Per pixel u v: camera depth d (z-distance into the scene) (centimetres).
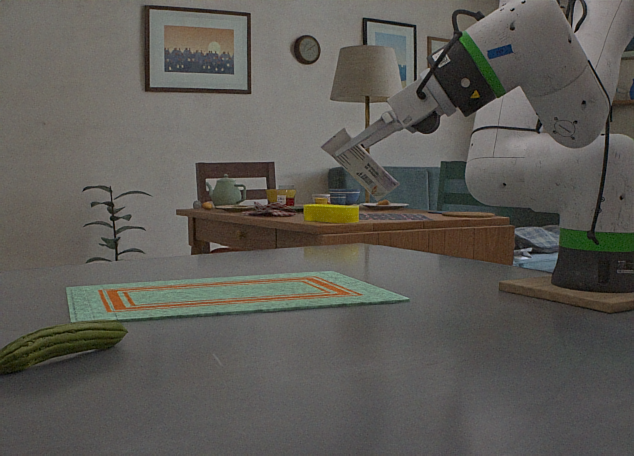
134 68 353.4
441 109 97.0
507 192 119.2
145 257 375.2
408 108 96.0
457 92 92.4
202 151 380.2
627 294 108.3
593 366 74.2
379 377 71.8
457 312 103.3
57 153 342.4
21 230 340.5
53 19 328.2
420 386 68.7
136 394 66.8
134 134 360.1
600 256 109.7
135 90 355.9
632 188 107.5
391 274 140.0
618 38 101.8
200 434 56.7
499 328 92.8
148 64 354.8
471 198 300.1
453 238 235.4
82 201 353.2
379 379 71.1
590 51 97.1
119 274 143.6
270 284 126.4
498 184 119.2
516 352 80.6
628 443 52.7
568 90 91.6
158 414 61.4
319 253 174.3
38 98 332.5
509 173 117.2
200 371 74.4
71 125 343.2
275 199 310.9
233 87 380.7
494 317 99.7
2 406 62.9
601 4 104.0
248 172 350.4
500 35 88.7
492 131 120.0
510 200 120.4
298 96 402.4
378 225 222.7
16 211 337.6
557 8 87.3
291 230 225.5
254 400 65.1
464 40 91.3
